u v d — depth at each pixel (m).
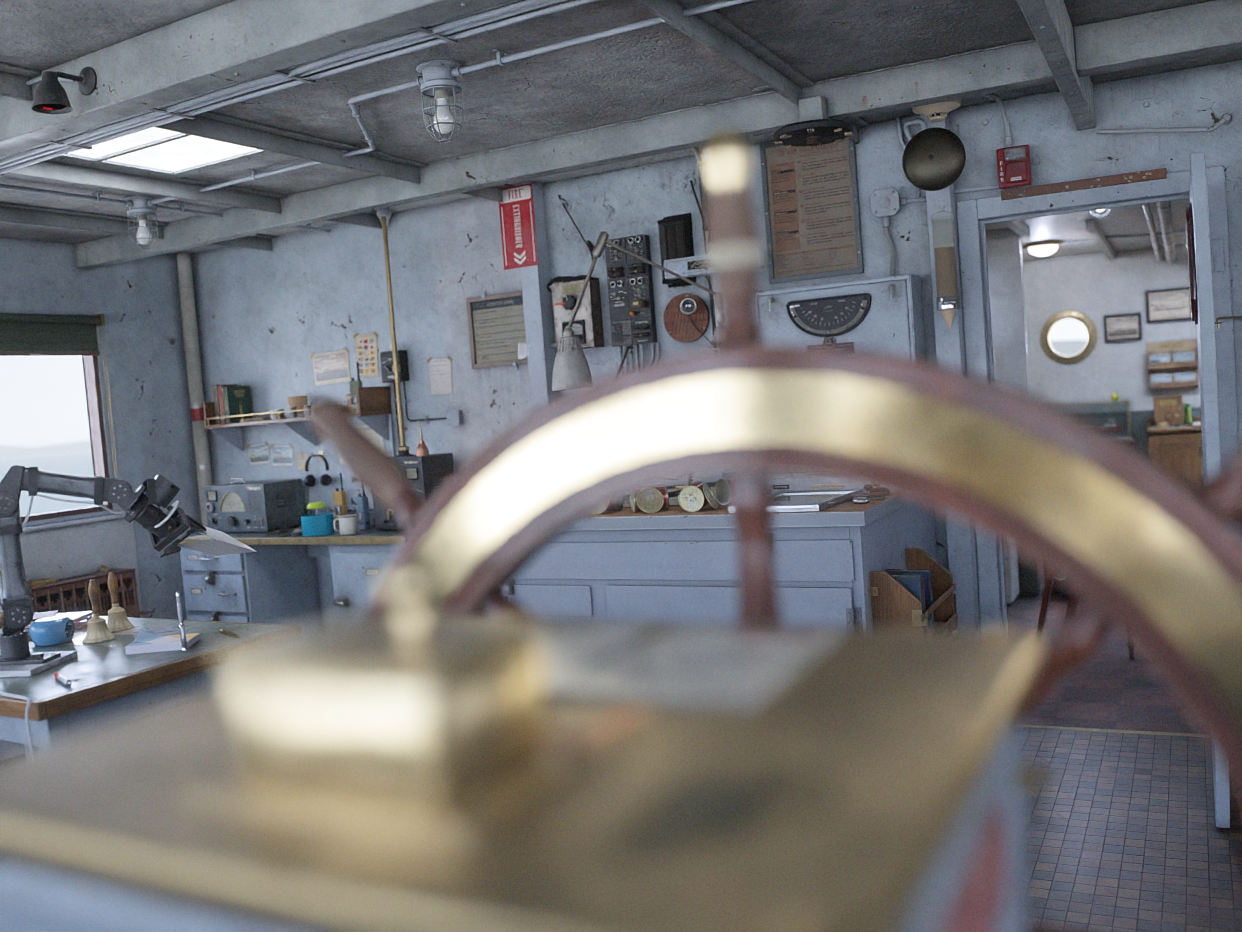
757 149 4.349
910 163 3.928
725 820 0.342
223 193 4.353
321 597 5.659
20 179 3.906
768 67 3.265
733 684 0.491
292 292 5.559
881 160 4.126
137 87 2.623
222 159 3.894
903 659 0.526
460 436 5.151
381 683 0.354
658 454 0.751
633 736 0.438
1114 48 3.049
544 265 4.807
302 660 0.377
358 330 5.379
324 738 0.379
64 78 2.648
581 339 4.679
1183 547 0.602
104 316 5.433
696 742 0.424
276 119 3.457
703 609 3.474
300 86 3.140
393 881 0.315
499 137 3.935
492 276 4.986
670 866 0.312
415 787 0.361
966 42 3.194
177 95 2.652
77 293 5.298
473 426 5.111
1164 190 3.679
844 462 0.691
